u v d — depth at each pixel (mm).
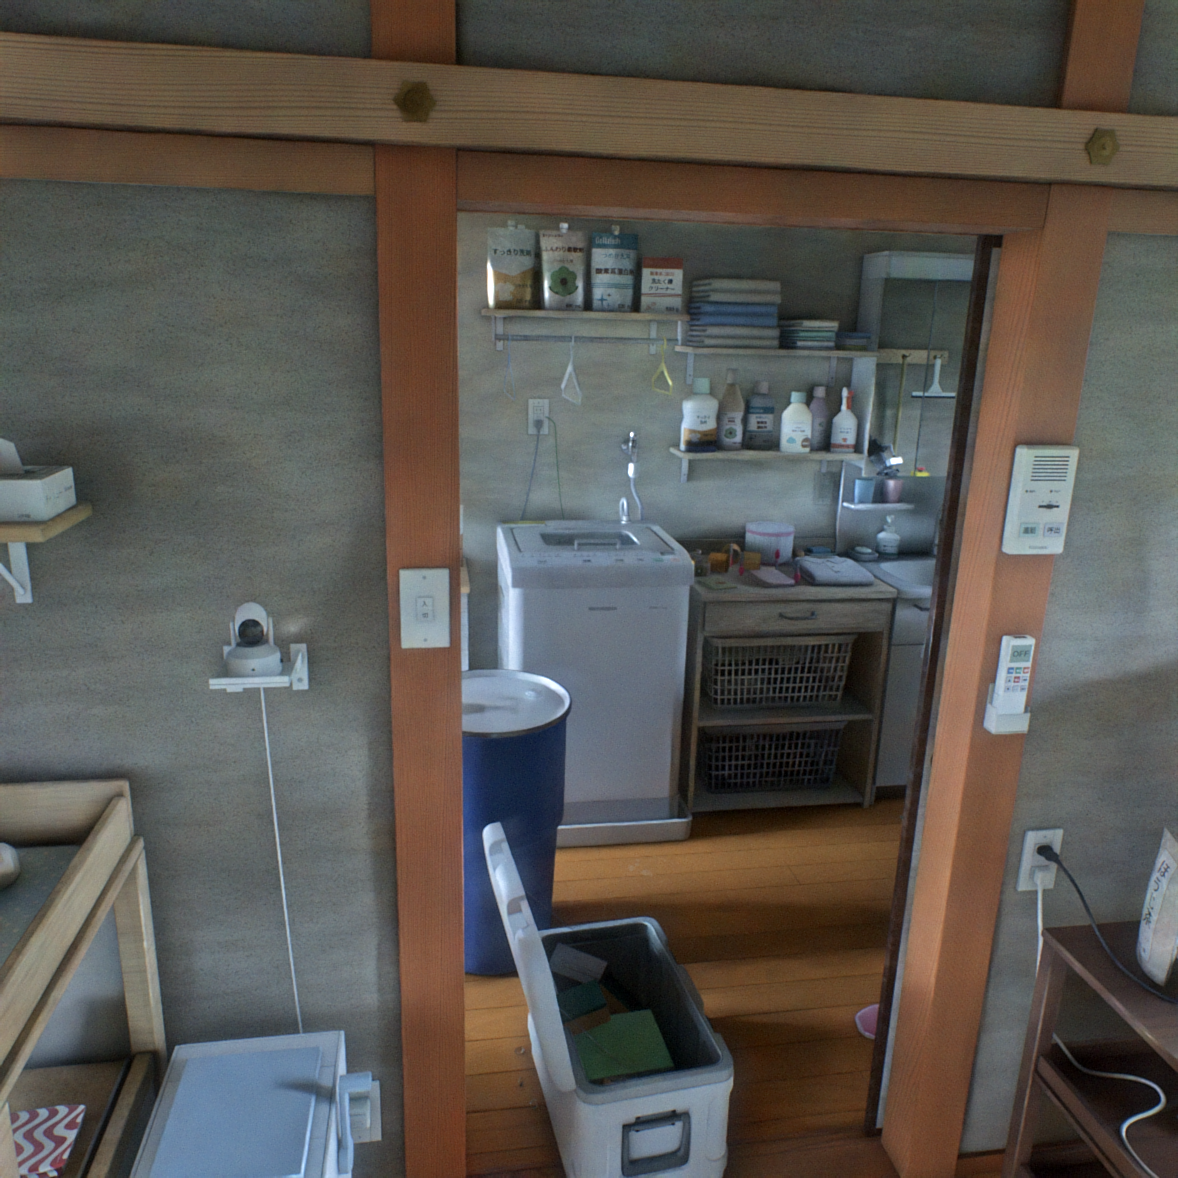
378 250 1246
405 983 1548
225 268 1235
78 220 1193
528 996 1626
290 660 1388
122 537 1304
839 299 3344
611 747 2966
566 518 3396
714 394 3362
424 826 1478
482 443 3276
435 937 1534
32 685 1338
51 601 1311
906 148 1291
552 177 1256
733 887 2827
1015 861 1701
